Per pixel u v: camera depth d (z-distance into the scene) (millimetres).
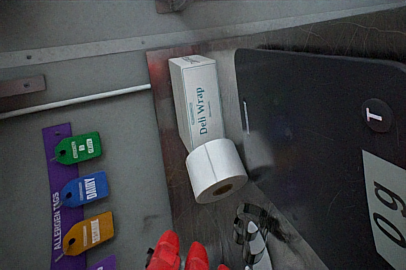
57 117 519
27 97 503
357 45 173
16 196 504
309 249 271
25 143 504
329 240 208
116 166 557
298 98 211
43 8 510
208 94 448
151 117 581
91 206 542
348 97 163
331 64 172
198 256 157
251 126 307
